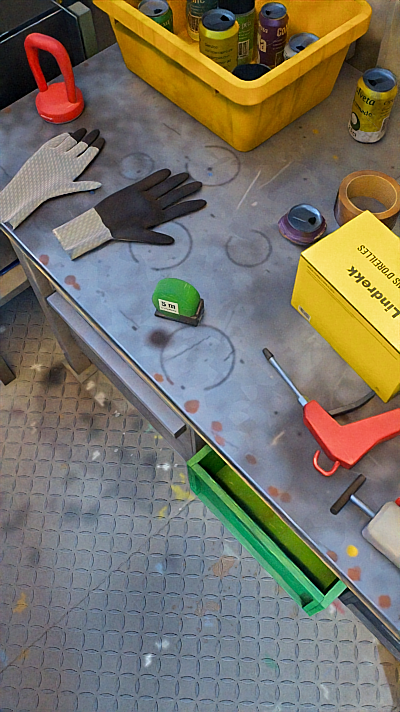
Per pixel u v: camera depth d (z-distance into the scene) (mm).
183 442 1402
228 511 1375
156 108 1107
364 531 726
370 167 1031
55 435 1758
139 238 958
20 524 1644
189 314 872
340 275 783
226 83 895
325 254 798
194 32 1160
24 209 986
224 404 842
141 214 983
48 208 1006
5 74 1166
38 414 1789
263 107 963
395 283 776
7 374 1798
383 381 806
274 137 1067
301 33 1017
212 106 1006
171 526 1634
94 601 1552
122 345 887
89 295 927
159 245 966
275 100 973
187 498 1668
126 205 995
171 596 1554
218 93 961
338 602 1537
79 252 948
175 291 847
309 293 843
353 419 827
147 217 974
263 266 943
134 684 1462
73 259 958
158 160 1048
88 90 1134
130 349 883
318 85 1042
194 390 852
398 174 1023
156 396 1297
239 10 1117
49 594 1561
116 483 1691
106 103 1116
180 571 1581
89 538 1624
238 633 1510
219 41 956
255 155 1048
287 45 1013
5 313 1948
